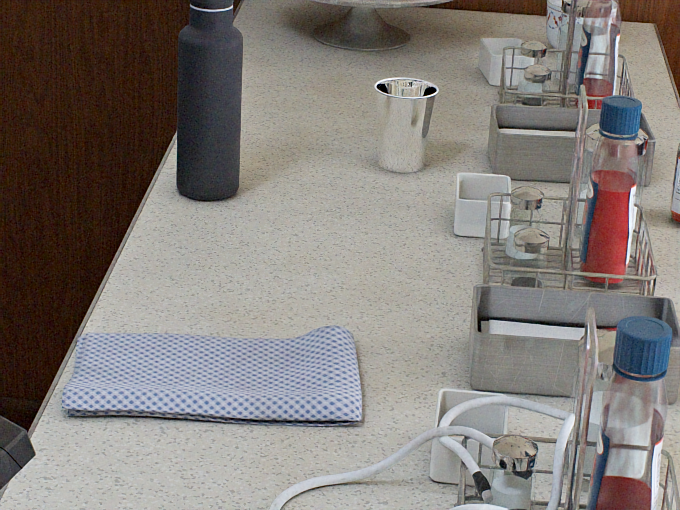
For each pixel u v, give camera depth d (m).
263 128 2.265
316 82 2.450
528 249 1.750
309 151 2.195
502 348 1.610
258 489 1.452
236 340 1.687
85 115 2.974
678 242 1.986
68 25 2.913
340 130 2.273
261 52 2.566
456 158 2.199
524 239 1.750
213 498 1.436
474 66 2.557
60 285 3.104
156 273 1.836
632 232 1.846
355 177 2.121
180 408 1.549
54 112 2.976
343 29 2.631
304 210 2.016
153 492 1.440
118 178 3.015
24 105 2.975
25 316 3.134
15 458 0.999
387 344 1.711
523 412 1.598
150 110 2.961
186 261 1.868
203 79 1.962
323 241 1.936
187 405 1.552
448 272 1.877
